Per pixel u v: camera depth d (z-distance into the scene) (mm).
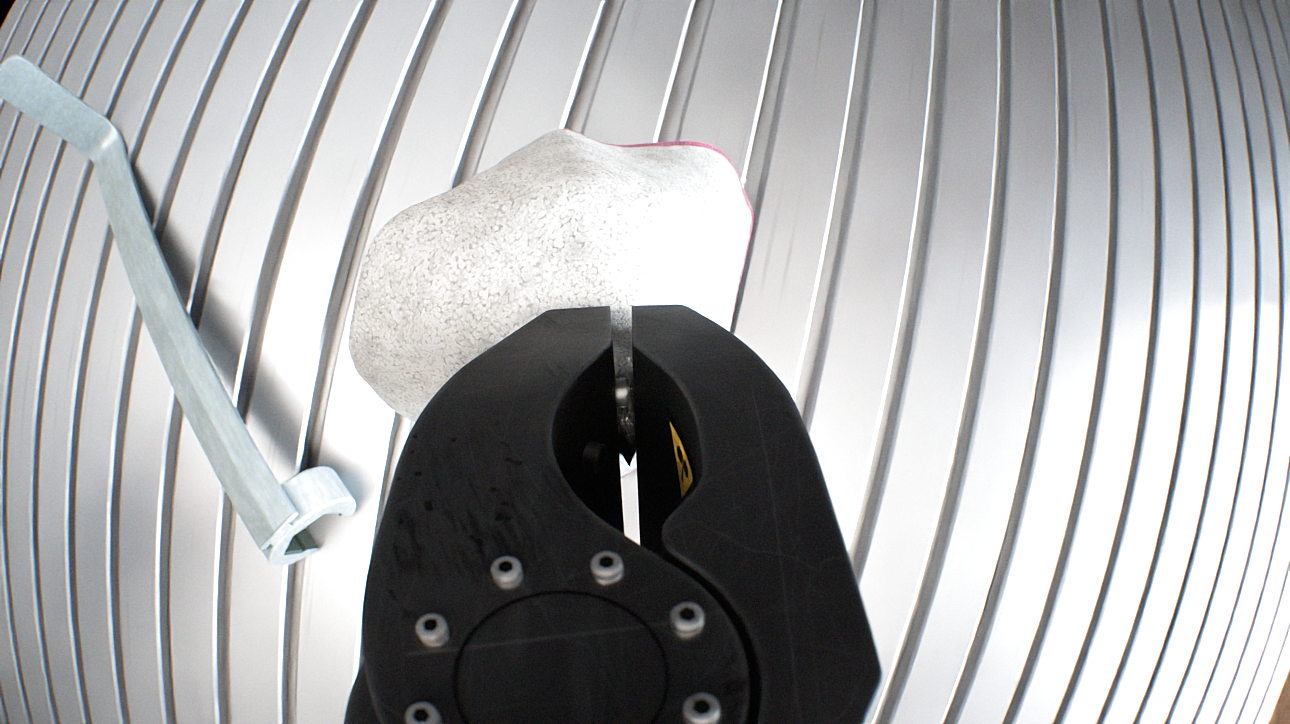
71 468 263
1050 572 303
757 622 76
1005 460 301
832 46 298
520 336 138
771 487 95
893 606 295
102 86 263
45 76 191
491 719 65
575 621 77
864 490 307
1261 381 322
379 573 81
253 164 274
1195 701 315
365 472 276
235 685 267
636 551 85
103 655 257
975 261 302
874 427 295
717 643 74
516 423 107
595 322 145
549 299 166
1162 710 311
